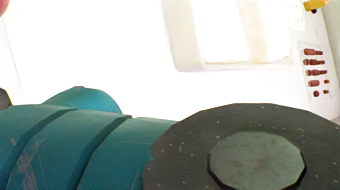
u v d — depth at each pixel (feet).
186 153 0.167
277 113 0.185
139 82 2.574
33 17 1.995
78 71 2.163
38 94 1.926
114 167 0.168
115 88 2.366
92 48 2.282
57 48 2.079
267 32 3.956
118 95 2.374
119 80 2.410
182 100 2.933
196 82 3.141
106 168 0.168
